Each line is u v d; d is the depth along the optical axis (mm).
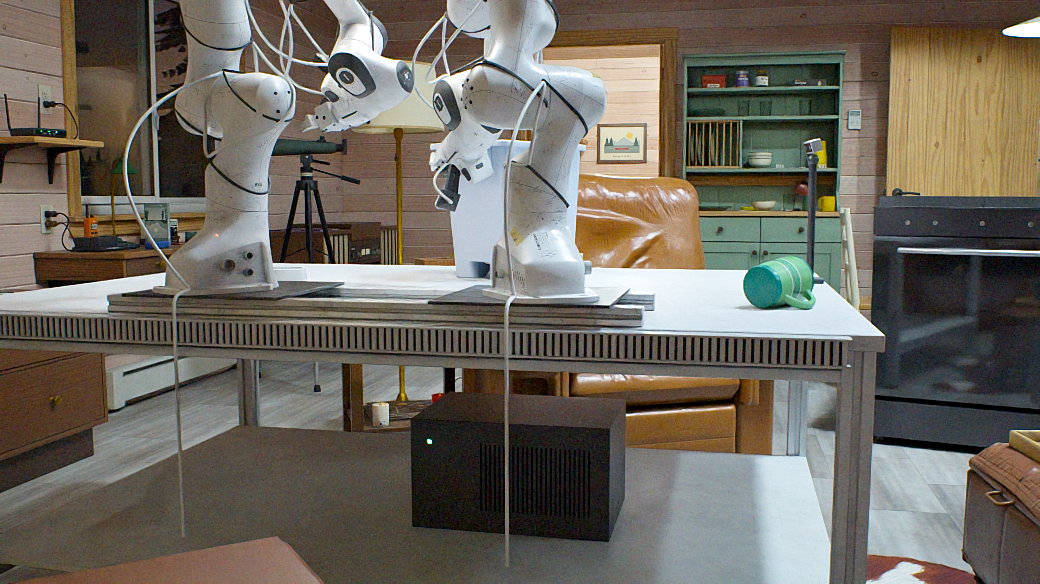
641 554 1855
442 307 1513
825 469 3248
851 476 1409
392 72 1949
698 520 2051
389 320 1532
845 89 5896
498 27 1557
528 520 1955
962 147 5614
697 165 6124
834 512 1424
